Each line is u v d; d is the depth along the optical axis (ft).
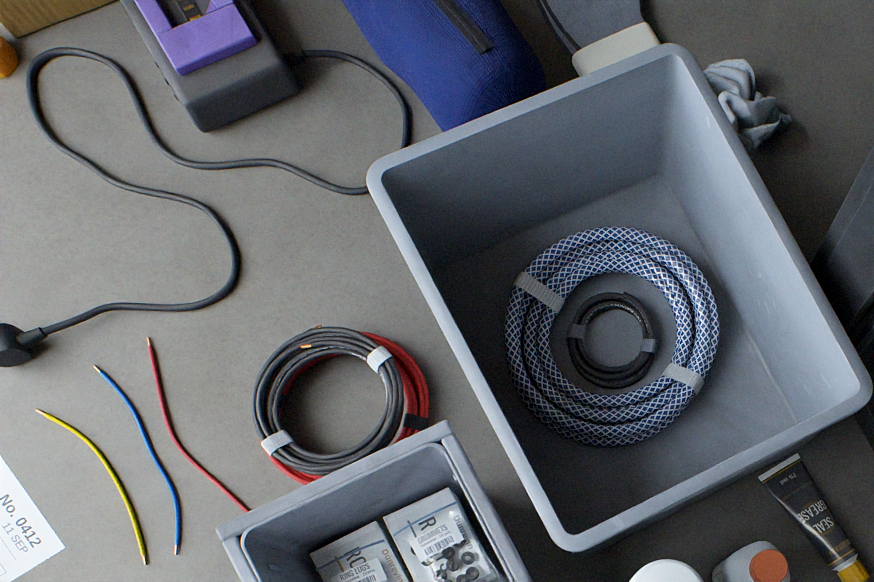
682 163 2.506
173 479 2.421
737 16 2.820
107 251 2.473
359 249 2.567
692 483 2.040
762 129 2.648
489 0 2.359
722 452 2.622
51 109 2.501
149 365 2.450
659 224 2.684
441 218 2.336
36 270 2.442
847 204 2.054
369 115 2.621
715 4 2.815
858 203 2.005
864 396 2.122
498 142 2.151
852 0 2.882
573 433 2.527
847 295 2.272
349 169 2.593
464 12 2.315
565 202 2.582
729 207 2.342
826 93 2.828
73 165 2.490
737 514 2.618
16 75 2.500
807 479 2.633
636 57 2.154
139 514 2.398
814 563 2.630
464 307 2.574
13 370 2.402
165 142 2.532
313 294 2.534
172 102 2.549
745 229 2.314
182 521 2.411
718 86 2.730
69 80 2.518
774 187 2.763
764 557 2.108
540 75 2.469
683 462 2.602
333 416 2.499
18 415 2.389
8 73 2.493
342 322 2.535
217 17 2.402
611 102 2.231
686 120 2.325
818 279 2.388
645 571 1.885
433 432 2.074
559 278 2.540
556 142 2.274
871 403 2.507
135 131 2.525
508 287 2.598
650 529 2.578
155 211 2.504
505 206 2.439
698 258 2.687
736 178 2.207
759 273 2.372
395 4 2.331
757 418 2.649
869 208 1.961
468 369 2.005
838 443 2.687
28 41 2.516
